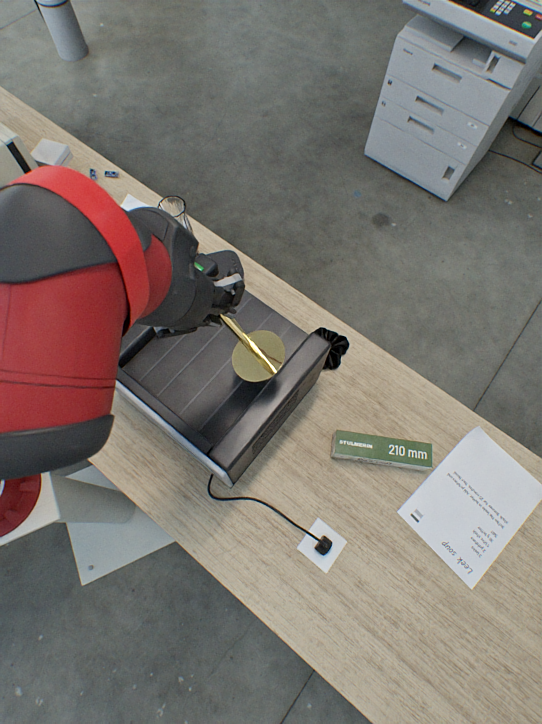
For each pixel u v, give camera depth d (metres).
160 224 0.370
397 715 0.788
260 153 2.637
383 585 0.872
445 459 0.978
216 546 0.890
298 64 2.991
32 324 0.254
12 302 0.255
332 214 2.464
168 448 0.967
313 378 0.933
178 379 0.833
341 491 0.943
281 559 0.885
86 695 1.538
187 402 0.815
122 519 1.693
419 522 0.922
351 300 2.238
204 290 0.438
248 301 0.908
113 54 2.963
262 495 0.934
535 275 2.344
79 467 1.853
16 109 1.383
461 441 0.996
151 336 0.860
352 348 1.084
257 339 0.750
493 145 2.738
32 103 2.742
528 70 1.941
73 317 0.263
